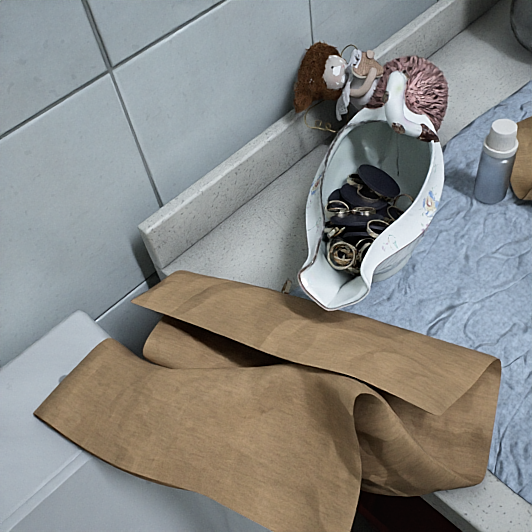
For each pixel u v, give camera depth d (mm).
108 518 467
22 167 415
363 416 355
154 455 386
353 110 610
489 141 481
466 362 382
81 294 517
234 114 539
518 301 460
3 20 357
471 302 465
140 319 592
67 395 430
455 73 643
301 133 567
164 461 387
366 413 352
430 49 657
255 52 518
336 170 511
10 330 481
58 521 424
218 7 466
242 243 532
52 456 419
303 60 540
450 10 646
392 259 423
